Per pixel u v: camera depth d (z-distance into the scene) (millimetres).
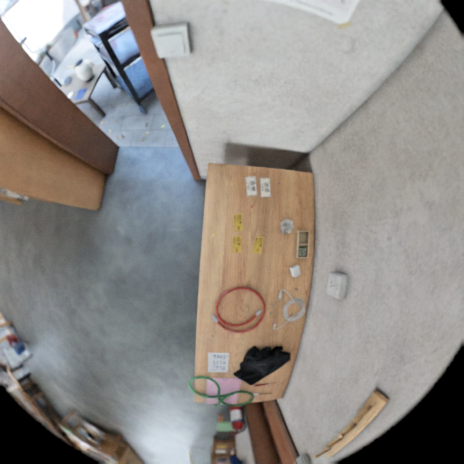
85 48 2196
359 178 471
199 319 663
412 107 212
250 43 330
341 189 577
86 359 1082
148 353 1201
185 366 1181
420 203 213
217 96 542
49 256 1372
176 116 648
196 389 553
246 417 795
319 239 706
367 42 214
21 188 579
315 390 338
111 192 1555
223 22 278
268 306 678
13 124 447
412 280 192
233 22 276
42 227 1444
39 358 861
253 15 252
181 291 1373
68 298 1278
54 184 888
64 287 1305
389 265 288
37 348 932
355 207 485
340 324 414
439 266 119
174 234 1481
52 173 860
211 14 259
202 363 603
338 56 295
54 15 1378
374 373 154
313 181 806
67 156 1004
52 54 1813
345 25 203
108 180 1581
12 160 488
